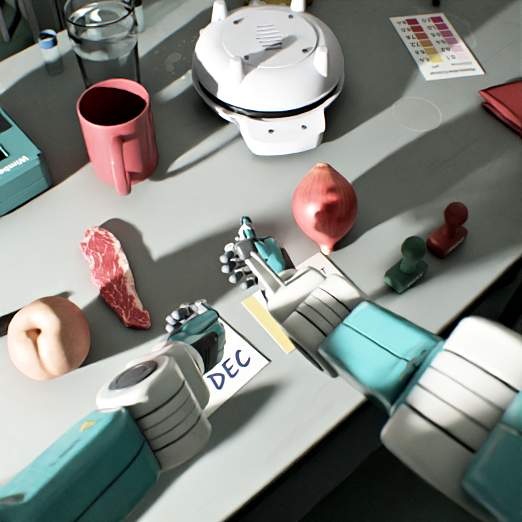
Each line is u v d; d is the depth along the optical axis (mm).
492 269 721
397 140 833
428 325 680
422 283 710
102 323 676
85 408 623
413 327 400
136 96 761
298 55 784
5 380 637
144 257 724
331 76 792
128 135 719
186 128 839
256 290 702
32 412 619
